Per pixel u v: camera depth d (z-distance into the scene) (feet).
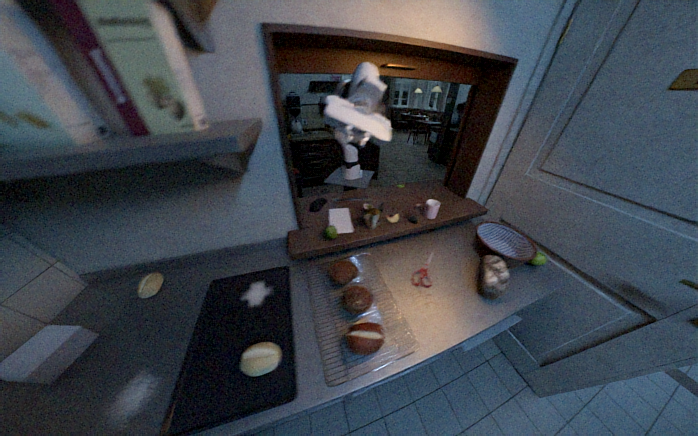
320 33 1.434
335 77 8.593
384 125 1.659
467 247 2.669
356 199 3.343
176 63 0.949
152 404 1.174
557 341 2.645
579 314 2.347
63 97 0.846
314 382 1.358
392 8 1.492
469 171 3.149
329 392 1.306
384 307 1.863
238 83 1.489
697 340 1.448
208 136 0.940
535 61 2.210
